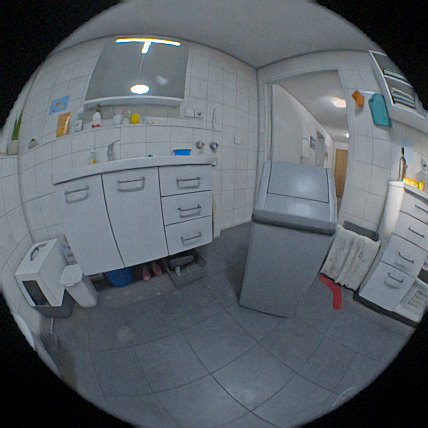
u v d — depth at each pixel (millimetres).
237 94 1293
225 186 1598
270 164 594
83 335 319
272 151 1681
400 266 268
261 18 316
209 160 744
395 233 335
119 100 659
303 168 531
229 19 391
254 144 1667
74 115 520
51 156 453
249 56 1012
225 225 1778
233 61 1086
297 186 510
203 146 1106
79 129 562
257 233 560
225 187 1602
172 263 1026
